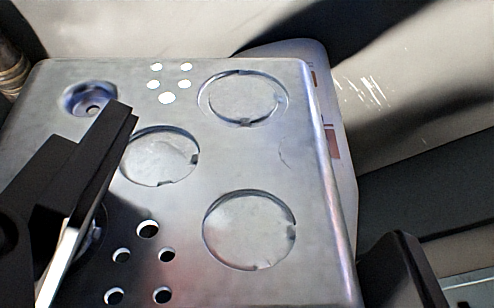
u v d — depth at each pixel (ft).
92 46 1.155
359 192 1.734
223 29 1.132
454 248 1.494
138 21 1.098
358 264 0.388
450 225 1.467
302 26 1.137
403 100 1.402
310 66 1.090
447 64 1.279
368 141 1.579
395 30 1.164
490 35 1.196
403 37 1.186
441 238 1.535
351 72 1.286
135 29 1.117
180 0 1.054
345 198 0.889
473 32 1.184
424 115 1.472
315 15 1.111
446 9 1.117
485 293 1.293
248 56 1.163
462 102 1.426
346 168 0.926
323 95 1.035
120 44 1.155
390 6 1.100
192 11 1.081
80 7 1.055
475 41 1.211
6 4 1.038
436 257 1.516
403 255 0.338
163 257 2.244
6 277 0.173
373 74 1.297
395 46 1.211
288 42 1.151
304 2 1.077
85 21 1.089
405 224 1.562
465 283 1.332
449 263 1.482
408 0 1.088
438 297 0.306
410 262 0.335
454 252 1.489
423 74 1.308
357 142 1.581
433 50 1.231
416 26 1.157
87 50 1.166
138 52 1.180
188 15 1.091
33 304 0.170
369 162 1.696
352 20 1.130
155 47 1.169
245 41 1.169
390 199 1.641
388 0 1.085
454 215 1.475
